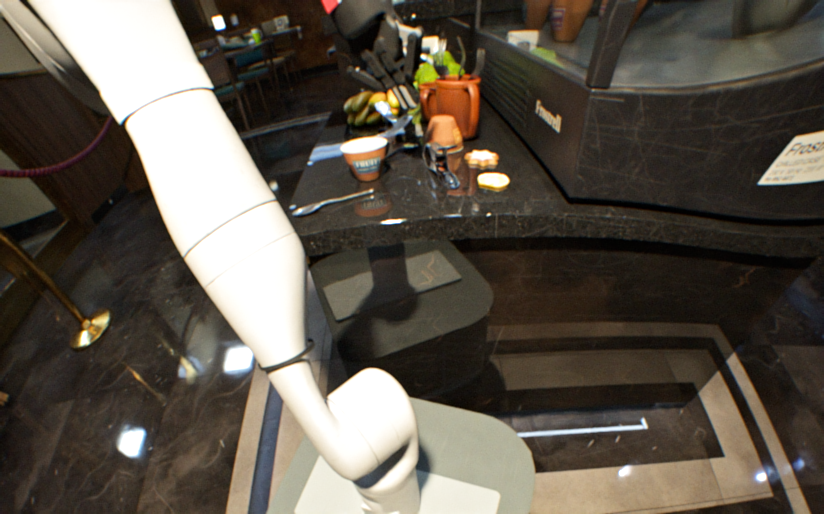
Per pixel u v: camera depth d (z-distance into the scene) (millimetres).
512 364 775
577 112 344
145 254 1833
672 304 600
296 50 4244
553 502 924
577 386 848
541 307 629
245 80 2999
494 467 667
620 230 455
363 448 347
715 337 668
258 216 239
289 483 694
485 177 501
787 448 899
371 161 489
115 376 1340
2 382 1512
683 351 719
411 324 667
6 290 1675
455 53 763
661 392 867
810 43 306
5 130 1649
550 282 577
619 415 1020
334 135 684
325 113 2837
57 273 2046
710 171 362
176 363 1317
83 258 2053
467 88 490
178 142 189
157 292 1590
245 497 1019
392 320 657
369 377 363
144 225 2079
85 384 1352
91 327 1490
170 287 1590
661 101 300
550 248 517
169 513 1018
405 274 566
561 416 1038
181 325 1426
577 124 354
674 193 402
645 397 889
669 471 923
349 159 489
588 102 315
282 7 3774
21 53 1766
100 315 1534
